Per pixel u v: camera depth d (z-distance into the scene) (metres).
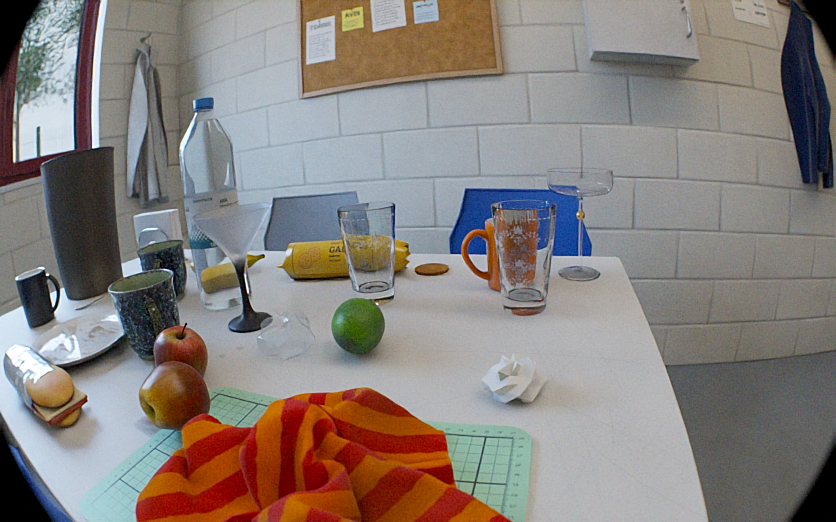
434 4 1.481
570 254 1.129
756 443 0.934
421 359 0.423
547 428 0.294
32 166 1.172
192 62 1.925
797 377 1.170
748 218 1.306
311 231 1.463
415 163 1.699
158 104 1.816
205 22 1.842
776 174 1.210
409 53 1.570
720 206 1.345
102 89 1.470
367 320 0.412
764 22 1.034
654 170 1.408
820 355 1.236
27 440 0.216
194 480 0.218
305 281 0.704
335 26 1.627
